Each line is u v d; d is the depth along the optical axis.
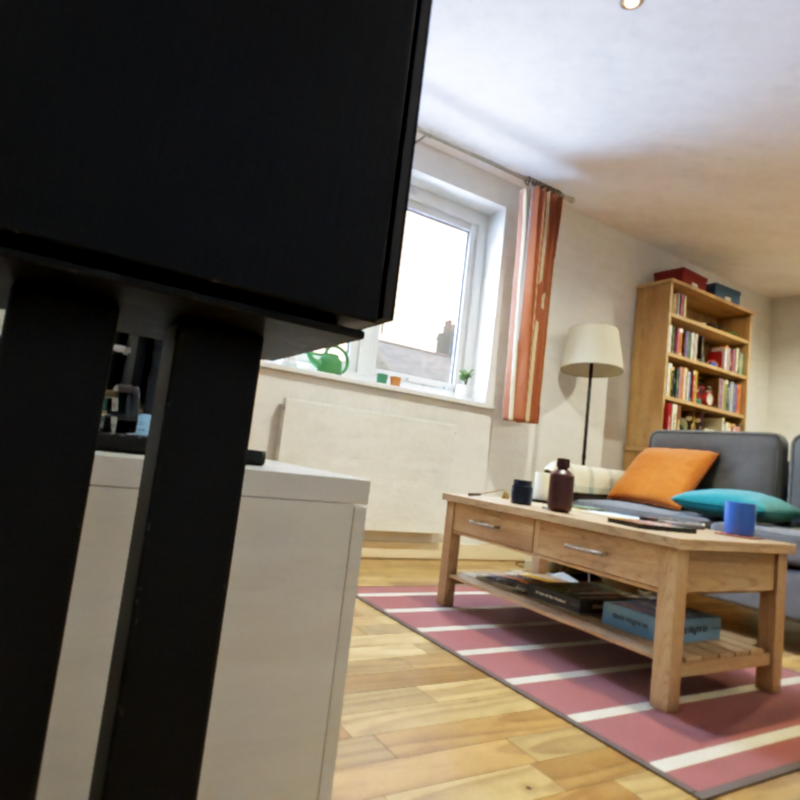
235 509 0.341
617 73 2.560
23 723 0.285
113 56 0.260
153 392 0.970
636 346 4.134
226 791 0.611
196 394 0.331
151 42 0.268
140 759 0.311
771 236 3.950
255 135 0.292
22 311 0.290
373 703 1.269
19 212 0.240
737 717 1.427
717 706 1.486
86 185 0.253
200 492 0.331
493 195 3.562
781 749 1.272
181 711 0.322
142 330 0.386
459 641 1.774
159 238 0.267
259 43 0.294
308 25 0.308
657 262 4.358
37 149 0.244
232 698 0.617
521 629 1.994
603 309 4.039
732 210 3.657
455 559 2.221
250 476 0.633
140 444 0.639
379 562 2.955
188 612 0.326
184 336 0.329
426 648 1.685
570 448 3.836
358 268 0.319
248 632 0.627
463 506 2.183
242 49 0.290
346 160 0.317
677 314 4.070
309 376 2.917
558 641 1.902
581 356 3.549
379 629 1.815
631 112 2.816
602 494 3.158
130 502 0.572
